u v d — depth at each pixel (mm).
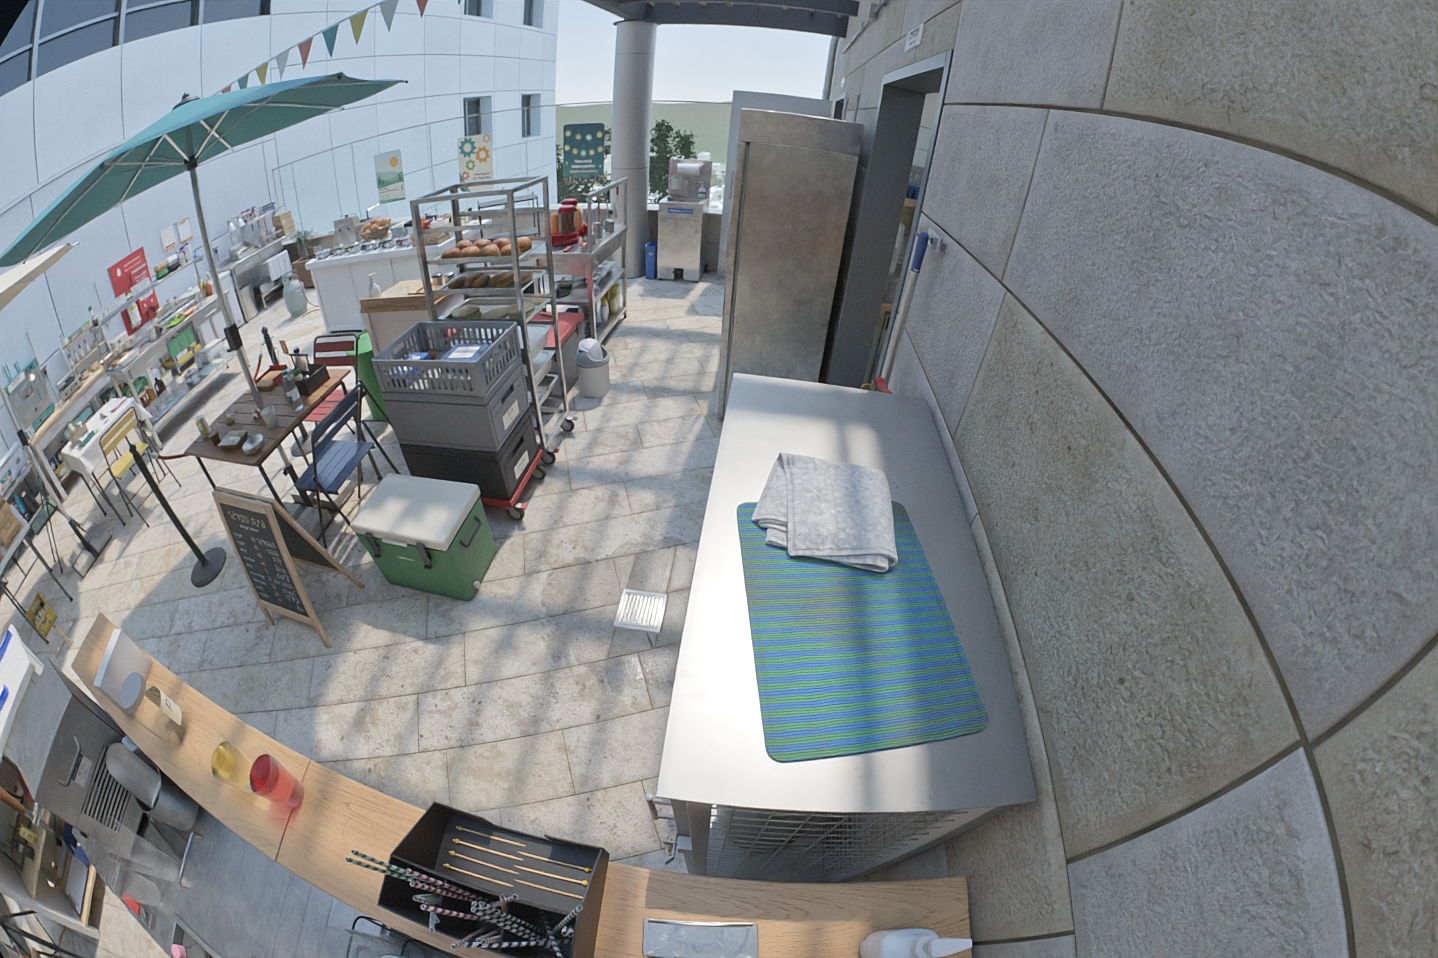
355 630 1807
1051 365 620
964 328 950
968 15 812
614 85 3748
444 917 377
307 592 1879
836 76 4206
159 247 2592
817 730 542
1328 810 144
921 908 541
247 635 1608
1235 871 198
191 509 2042
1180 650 341
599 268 3802
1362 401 170
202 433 1520
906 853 757
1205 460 338
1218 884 208
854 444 964
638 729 1752
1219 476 320
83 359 1773
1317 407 213
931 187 1176
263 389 1872
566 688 1830
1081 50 441
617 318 4054
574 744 1667
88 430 1389
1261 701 236
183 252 2315
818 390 1100
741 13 3402
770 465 889
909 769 516
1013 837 523
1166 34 276
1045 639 571
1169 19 261
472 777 1489
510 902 405
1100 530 492
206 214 3198
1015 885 479
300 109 1388
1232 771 243
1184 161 319
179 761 418
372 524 1757
